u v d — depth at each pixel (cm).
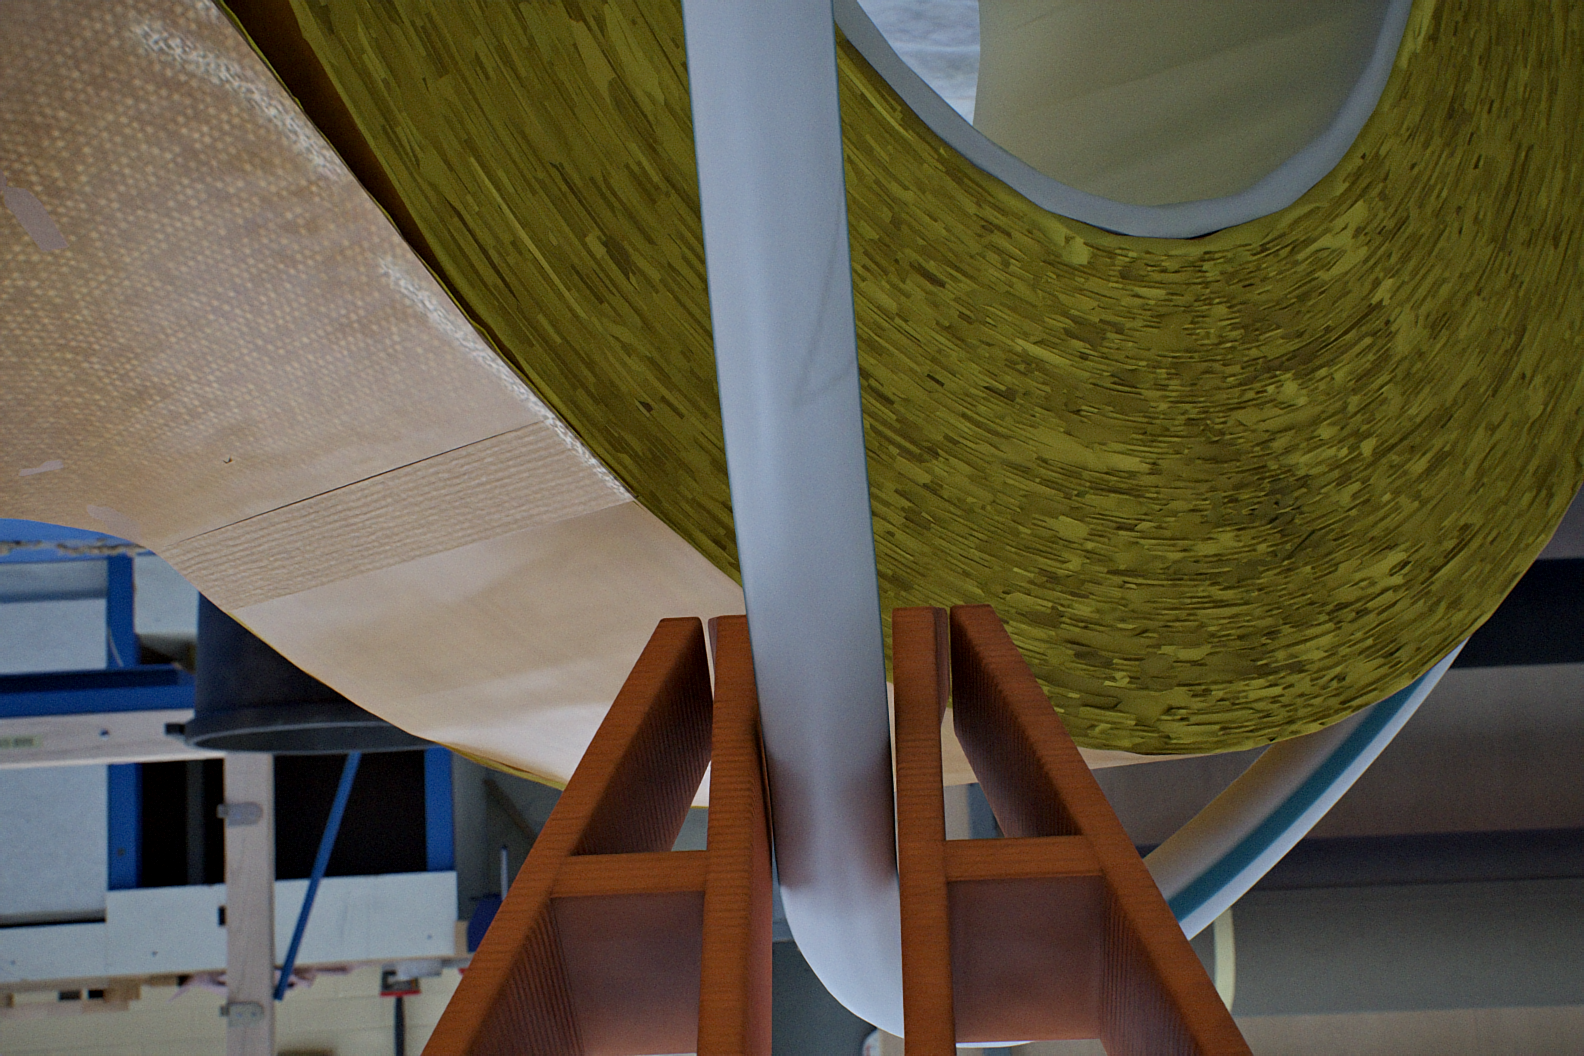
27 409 13.2
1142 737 14.0
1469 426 16.5
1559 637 359.0
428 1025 618.2
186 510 14.0
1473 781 386.5
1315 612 15.2
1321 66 16.7
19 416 13.2
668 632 11.0
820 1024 617.3
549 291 11.8
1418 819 385.6
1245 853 15.6
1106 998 10.3
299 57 11.2
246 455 13.2
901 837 10.0
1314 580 15.2
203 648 336.2
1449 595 16.1
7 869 552.7
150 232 11.9
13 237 12.0
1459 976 349.1
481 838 614.0
